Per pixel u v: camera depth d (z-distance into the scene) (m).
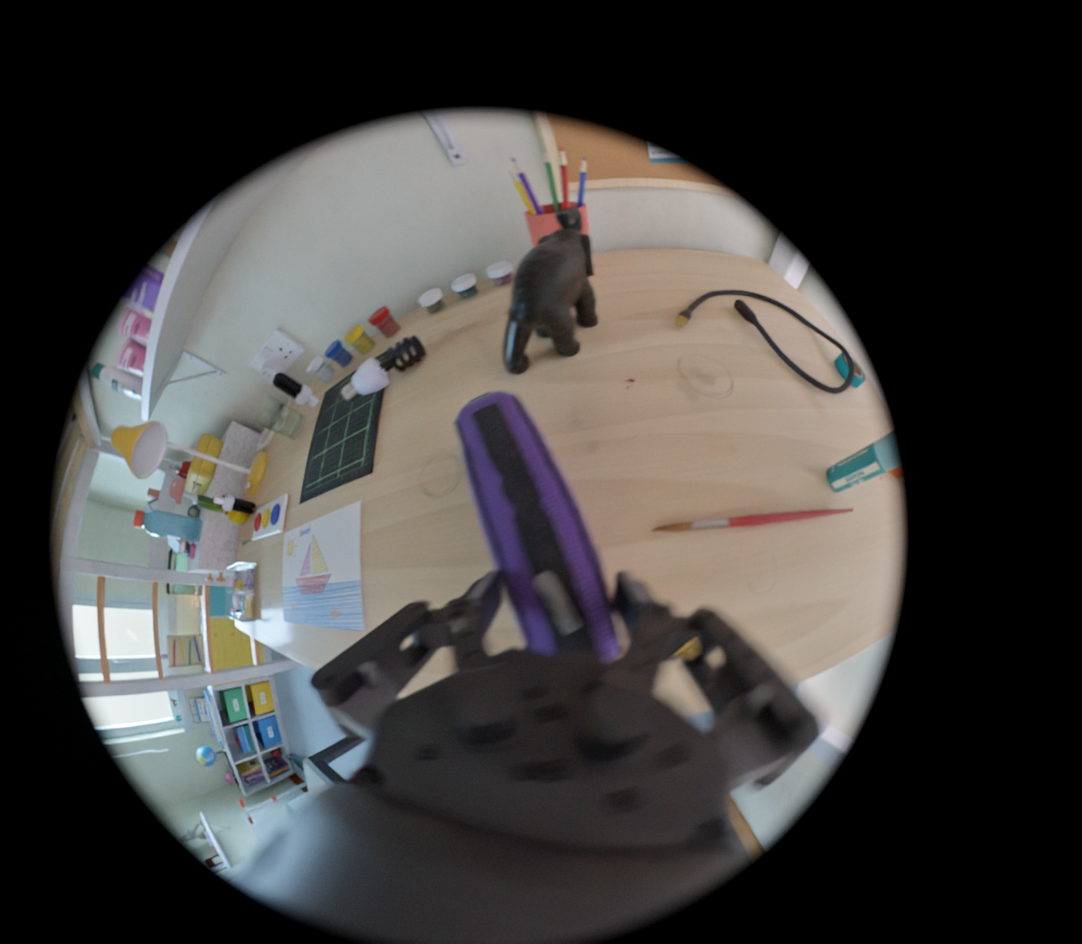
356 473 0.259
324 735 1.151
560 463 0.172
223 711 1.075
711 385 0.127
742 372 0.112
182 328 0.142
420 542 0.209
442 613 0.099
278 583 0.311
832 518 0.068
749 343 0.106
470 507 0.195
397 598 0.209
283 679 1.415
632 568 0.141
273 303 0.229
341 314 0.306
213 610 1.131
